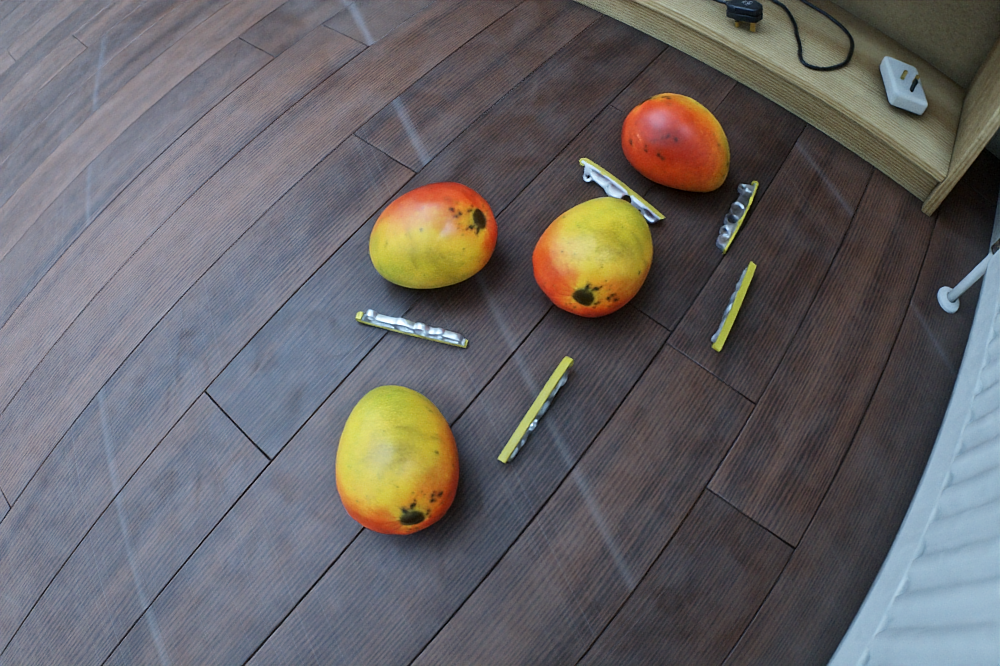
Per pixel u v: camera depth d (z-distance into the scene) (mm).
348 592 569
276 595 564
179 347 690
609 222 625
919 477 605
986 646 223
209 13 1003
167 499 605
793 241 750
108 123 878
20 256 760
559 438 642
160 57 950
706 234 753
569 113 845
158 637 532
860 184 796
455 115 845
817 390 660
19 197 817
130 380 669
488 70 887
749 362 677
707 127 694
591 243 614
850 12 867
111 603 544
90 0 1097
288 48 931
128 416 648
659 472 623
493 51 908
